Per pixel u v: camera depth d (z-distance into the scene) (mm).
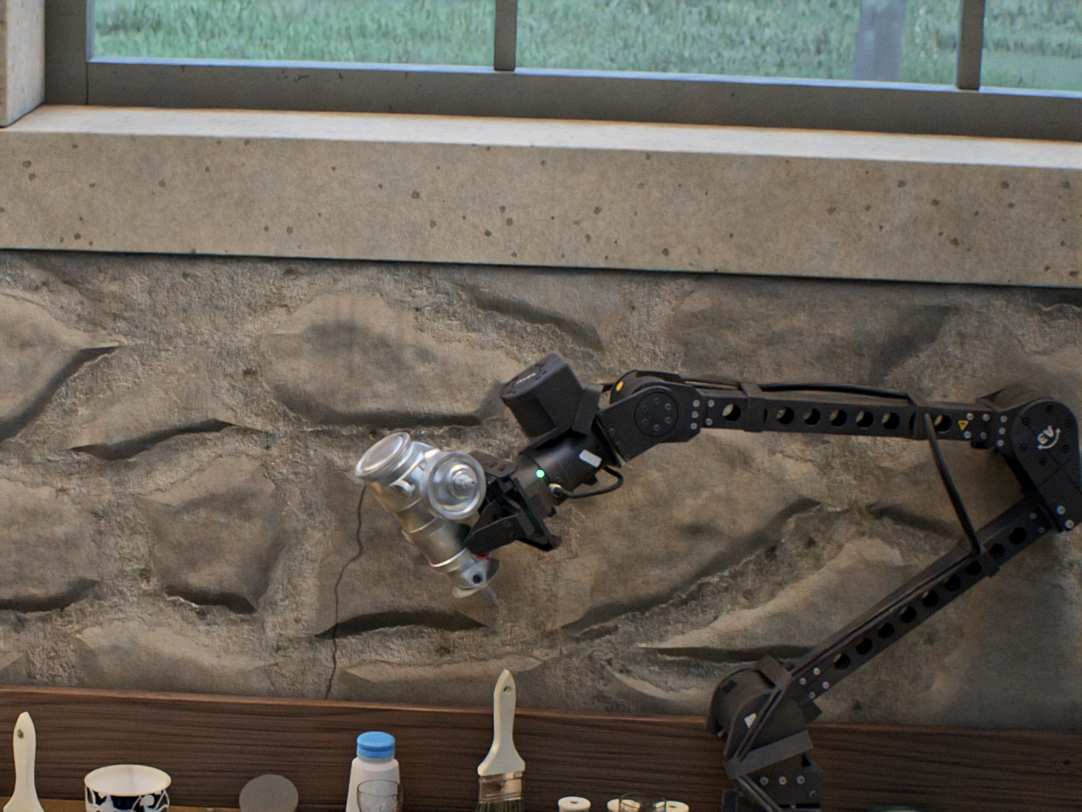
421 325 2761
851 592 2791
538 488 2568
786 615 2804
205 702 2868
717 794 2840
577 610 2825
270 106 2936
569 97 2902
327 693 2876
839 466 2757
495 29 2905
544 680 2849
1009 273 2683
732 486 2774
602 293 2734
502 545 2566
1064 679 2793
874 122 2876
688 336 2737
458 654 2850
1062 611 2774
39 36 2907
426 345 2766
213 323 2782
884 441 2746
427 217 2726
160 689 2893
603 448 2604
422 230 2730
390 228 2733
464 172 2711
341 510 2821
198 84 2937
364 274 2753
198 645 2875
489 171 2708
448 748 2856
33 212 2764
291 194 2734
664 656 2829
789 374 2737
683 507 2785
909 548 2773
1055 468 2635
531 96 2906
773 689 2667
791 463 2762
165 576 2859
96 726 2887
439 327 2760
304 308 2769
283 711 2863
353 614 2850
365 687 2870
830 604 2797
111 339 2797
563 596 2822
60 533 2857
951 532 2764
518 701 2858
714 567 2798
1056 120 2855
